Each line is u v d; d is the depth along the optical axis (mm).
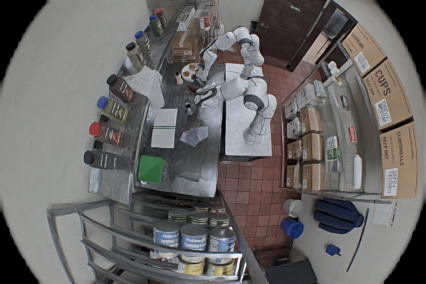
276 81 2434
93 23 296
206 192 1152
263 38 1853
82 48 323
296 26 1341
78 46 290
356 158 676
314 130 1411
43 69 145
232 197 2004
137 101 681
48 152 268
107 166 524
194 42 1344
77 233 366
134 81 709
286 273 1008
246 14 1807
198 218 843
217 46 884
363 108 755
